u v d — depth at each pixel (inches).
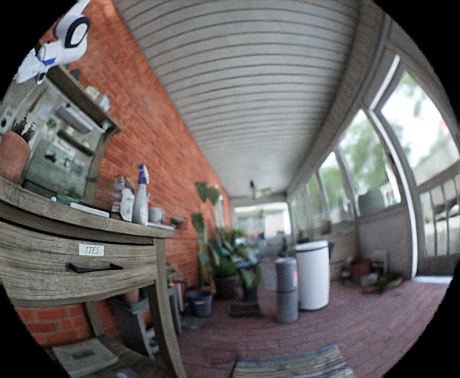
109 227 9.27
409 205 26.76
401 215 31.68
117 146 34.66
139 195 18.39
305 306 40.82
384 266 35.01
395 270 29.39
